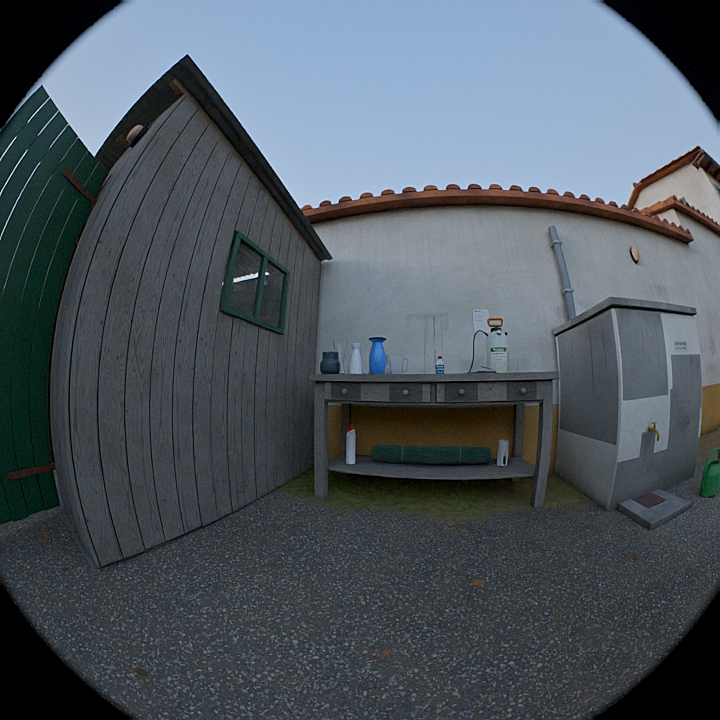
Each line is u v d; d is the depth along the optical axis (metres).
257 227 1.460
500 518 1.147
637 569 0.318
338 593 0.665
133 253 0.676
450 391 1.412
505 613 0.459
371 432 2.168
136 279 0.710
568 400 1.562
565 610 0.357
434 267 2.200
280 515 1.262
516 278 1.978
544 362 1.832
